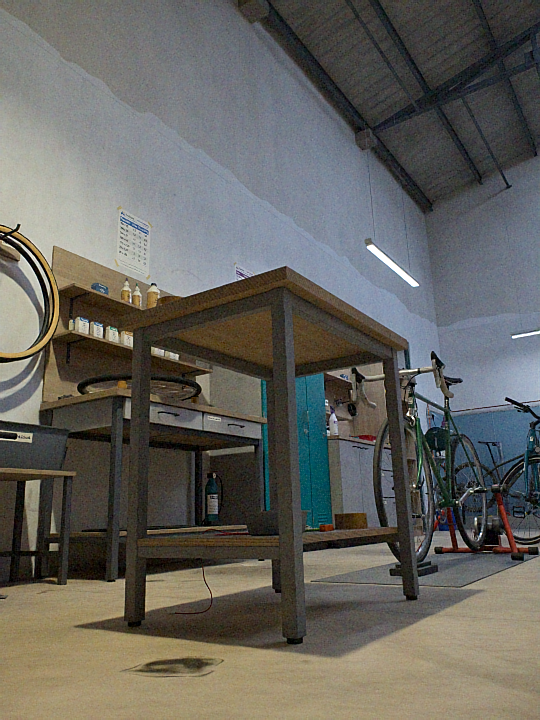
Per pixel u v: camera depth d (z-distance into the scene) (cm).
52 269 336.2
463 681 92.6
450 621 142.8
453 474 315.9
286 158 615.4
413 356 846.7
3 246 311.2
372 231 794.8
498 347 911.0
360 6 639.6
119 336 358.7
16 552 278.7
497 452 880.4
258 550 133.0
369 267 761.8
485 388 909.7
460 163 936.9
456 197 1002.4
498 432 884.9
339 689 90.6
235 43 566.7
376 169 854.6
